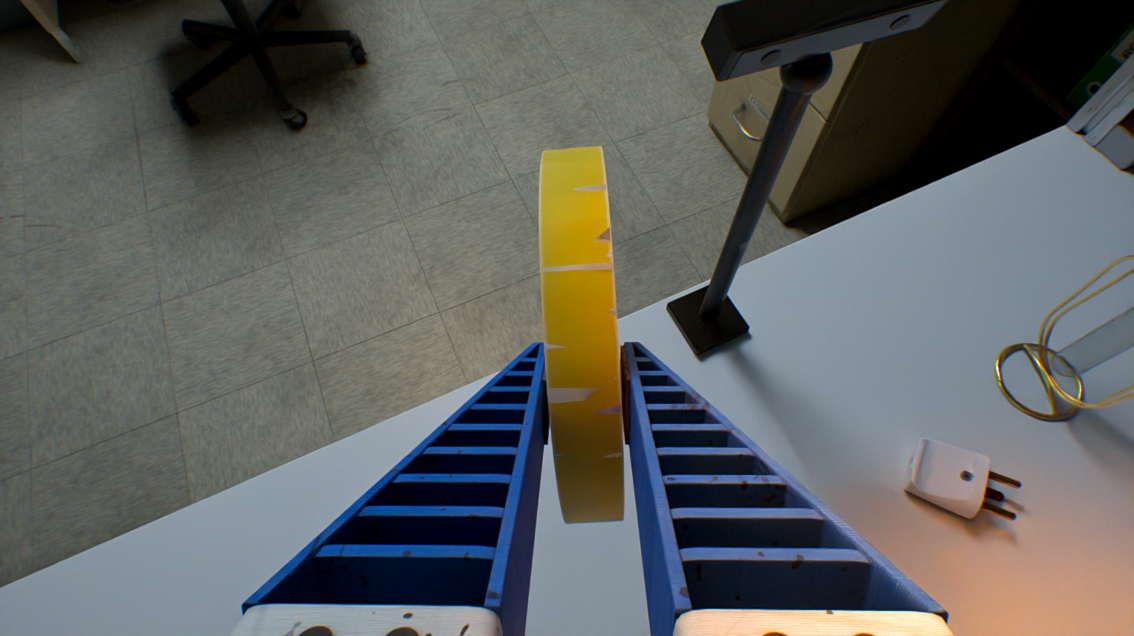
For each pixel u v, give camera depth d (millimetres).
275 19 1811
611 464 155
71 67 1875
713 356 590
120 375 1386
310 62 1859
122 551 519
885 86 1201
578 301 146
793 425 556
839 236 651
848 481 532
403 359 1388
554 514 525
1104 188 672
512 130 1708
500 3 1968
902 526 513
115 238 1567
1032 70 1195
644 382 151
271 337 1422
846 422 556
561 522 521
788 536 95
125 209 1610
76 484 1272
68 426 1332
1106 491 522
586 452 153
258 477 546
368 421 1321
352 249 1533
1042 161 692
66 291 1495
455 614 76
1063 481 527
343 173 1650
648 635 480
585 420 149
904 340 593
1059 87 1172
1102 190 671
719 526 95
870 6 298
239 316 1450
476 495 106
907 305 611
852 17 296
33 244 1564
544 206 156
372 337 1416
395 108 1759
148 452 1301
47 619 496
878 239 648
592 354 145
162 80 1838
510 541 89
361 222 1571
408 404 1337
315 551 88
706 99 1746
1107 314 601
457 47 1874
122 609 498
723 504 105
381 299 1463
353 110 1759
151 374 1386
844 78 1138
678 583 80
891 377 575
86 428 1329
